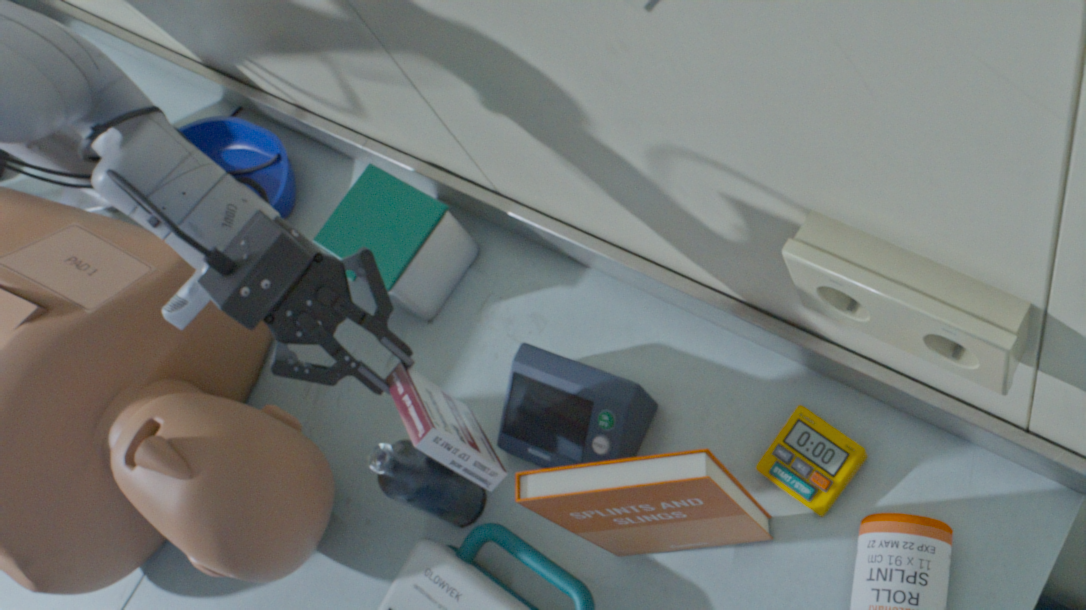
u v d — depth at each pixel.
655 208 0.731
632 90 0.553
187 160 0.536
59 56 0.486
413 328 0.902
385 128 0.856
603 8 0.472
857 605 0.766
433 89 0.694
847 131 0.494
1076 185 0.447
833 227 0.602
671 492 0.661
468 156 0.821
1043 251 0.522
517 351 0.830
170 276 0.742
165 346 0.741
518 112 0.665
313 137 0.959
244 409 0.711
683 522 0.747
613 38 0.500
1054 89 0.386
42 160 0.873
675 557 0.840
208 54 0.900
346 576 0.825
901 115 0.457
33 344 0.674
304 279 0.627
